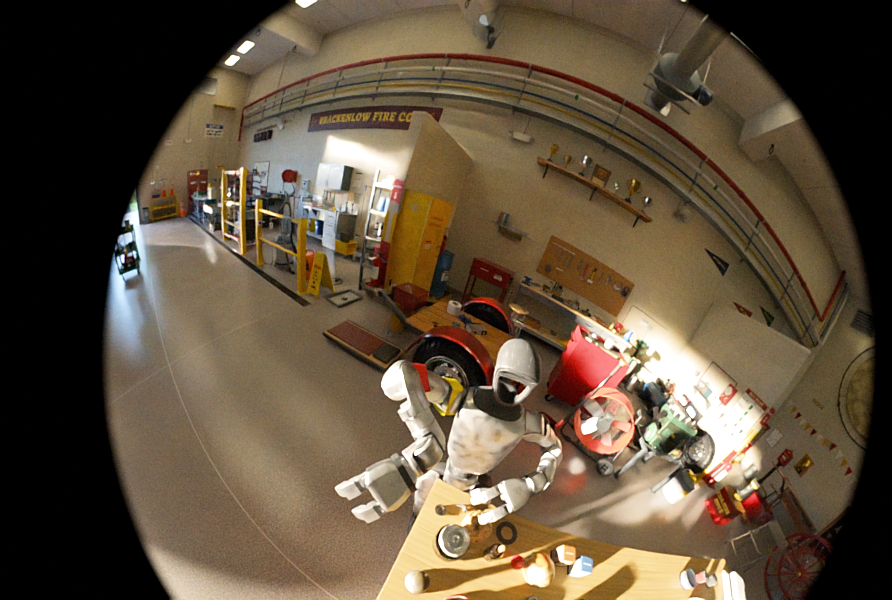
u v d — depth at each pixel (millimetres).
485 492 528
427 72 2396
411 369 418
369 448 1375
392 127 3089
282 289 2303
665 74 1107
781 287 2112
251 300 1836
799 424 2195
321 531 822
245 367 1246
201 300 1340
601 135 2452
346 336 2042
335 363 1821
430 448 366
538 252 3741
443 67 2228
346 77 2380
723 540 1507
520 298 4226
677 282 3141
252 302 1822
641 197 2742
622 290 3548
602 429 1957
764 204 1687
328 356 1842
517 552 506
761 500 1917
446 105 2751
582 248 3483
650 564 531
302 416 1279
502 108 2626
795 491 1701
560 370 2460
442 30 1806
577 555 535
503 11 1433
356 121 3072
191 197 2603
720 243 2487
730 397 2101
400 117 2959
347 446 1303
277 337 1676
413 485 338
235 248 2567
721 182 1982
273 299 2056
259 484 785
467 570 429
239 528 546
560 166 2764
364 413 1577
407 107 2831
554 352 4097
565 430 2383
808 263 1506
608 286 3612
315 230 4323
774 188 1408
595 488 1824
